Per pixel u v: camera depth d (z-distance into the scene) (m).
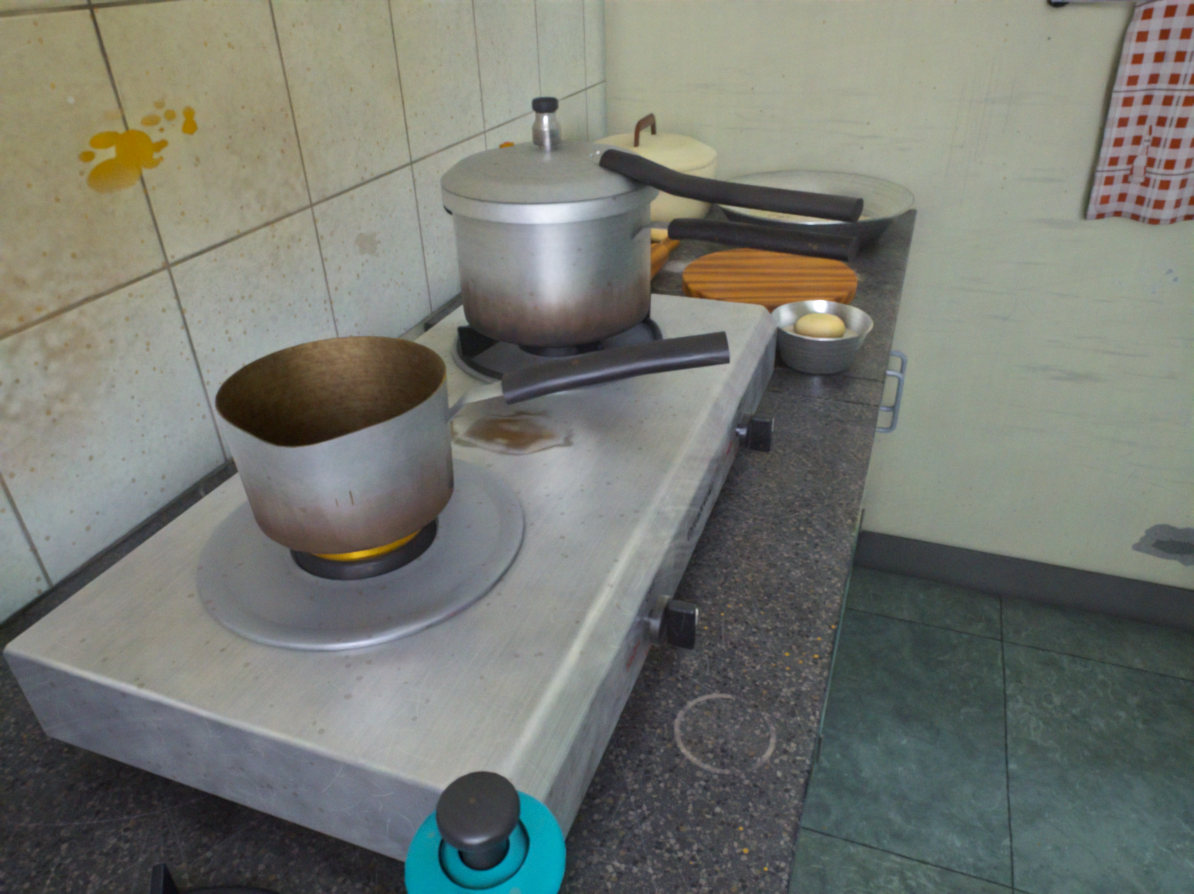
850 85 1.476
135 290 0.709
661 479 0.613
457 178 0.705
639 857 0.468
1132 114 1.298
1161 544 1.684
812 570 0.673
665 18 1.527
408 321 1.106
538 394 0.492
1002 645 1.727
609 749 0.530
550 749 0.425
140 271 0.710
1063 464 1.675
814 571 0.672
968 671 1.669
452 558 0.539
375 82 0.963
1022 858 1.332
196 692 0.449
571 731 0.440
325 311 0.945
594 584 0.515
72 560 0.693
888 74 1.447
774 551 0.695
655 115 1.618
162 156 0.713
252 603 0.507
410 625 0.483
